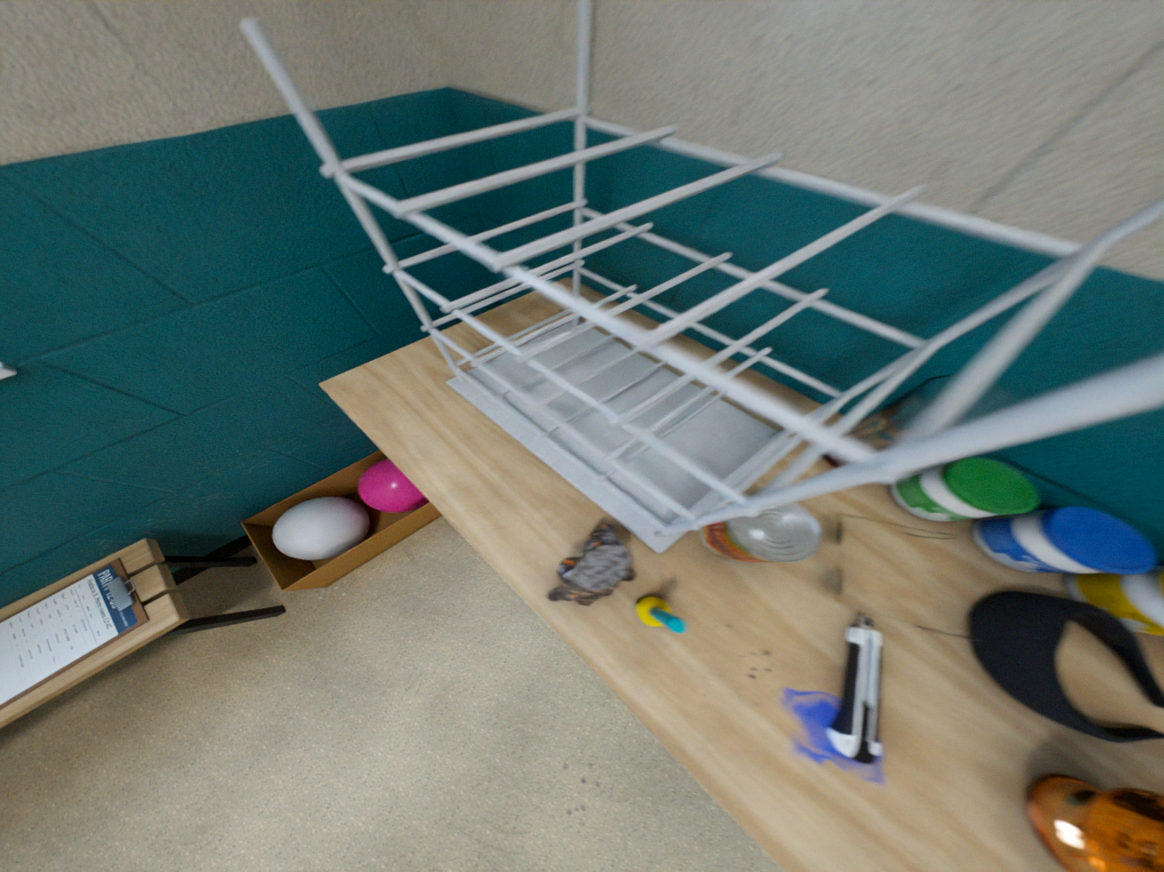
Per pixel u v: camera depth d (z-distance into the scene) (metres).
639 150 0.418
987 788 0.280
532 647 1.015
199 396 0.693
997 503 0.342
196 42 0.386
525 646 1.017
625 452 0.455
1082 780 0.280
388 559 1.160
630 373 0.535
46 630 0.720
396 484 1.059
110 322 0.526
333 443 1.040
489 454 0.461
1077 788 0.269
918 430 0.111
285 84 0.196
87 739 0.906
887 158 0.285
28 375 0.517
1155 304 0.249
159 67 0.385
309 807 0.833
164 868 0.781
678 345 0.578
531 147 0.524
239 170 0.483
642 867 0.776
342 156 0.537
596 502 0.417
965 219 0.202
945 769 0.287
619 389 0.451
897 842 0.264
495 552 0.389
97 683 0.974
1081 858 0.245
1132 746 0.294
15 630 0.720
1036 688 0.290
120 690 0.965
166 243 0.496
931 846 0.263
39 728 0.920
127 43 0.363
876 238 0.328
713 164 0.375
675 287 0.534
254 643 1.026
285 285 0.630
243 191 0.502
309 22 0.421
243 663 0.998
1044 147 0.233
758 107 0.316
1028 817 0.271
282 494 1.083
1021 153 0.241
